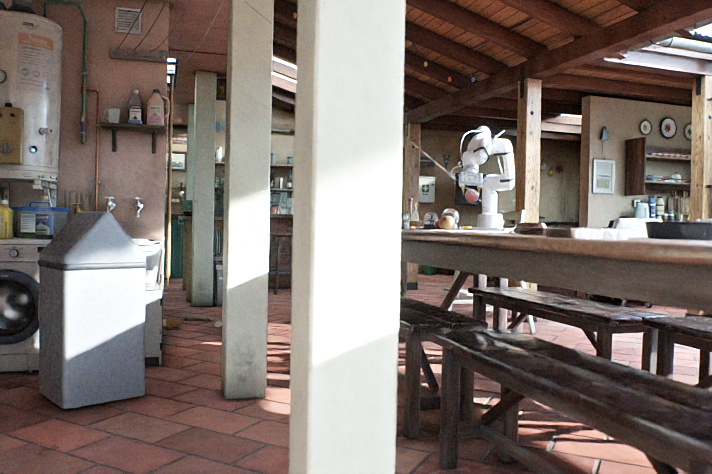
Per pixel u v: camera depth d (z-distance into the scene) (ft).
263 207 9.206
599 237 5.310
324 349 4.028
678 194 23.397
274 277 24.737
